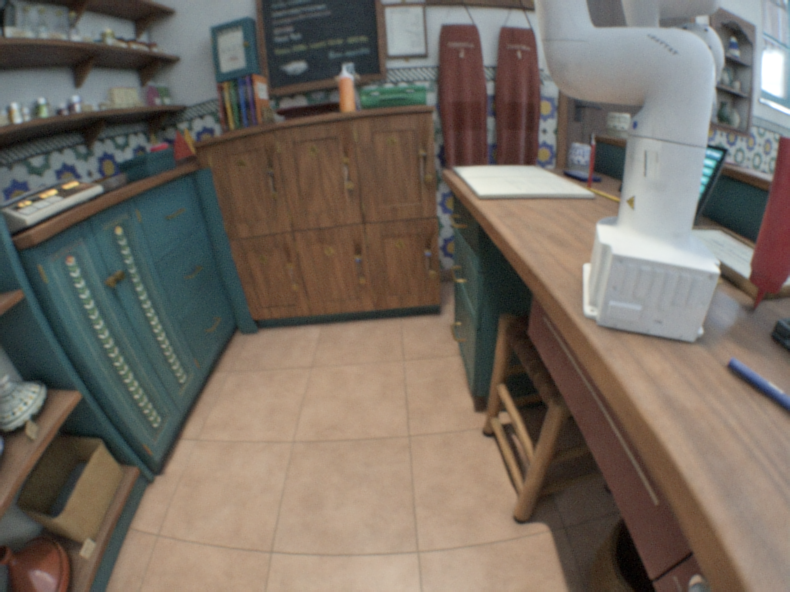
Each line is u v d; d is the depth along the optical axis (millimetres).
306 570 710
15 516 471
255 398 1284
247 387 1341
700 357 246
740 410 187
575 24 246
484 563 716
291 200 1367
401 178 1365
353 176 1340
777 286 254
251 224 1401
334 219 1426
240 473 973
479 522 821
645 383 231
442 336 1587
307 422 1174
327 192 1370
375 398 1270
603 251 289
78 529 545
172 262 1134
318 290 1590
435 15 1319
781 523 106
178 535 750
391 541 788
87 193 691
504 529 793
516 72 1431
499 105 1524
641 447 208
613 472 276
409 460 1022
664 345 267
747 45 1290
